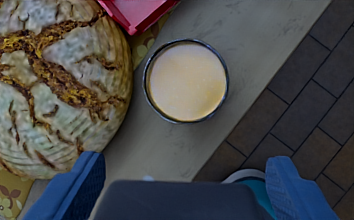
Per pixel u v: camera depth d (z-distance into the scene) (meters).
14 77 0.374
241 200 0.062
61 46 0.369
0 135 0.391
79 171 0.141
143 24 0.405
